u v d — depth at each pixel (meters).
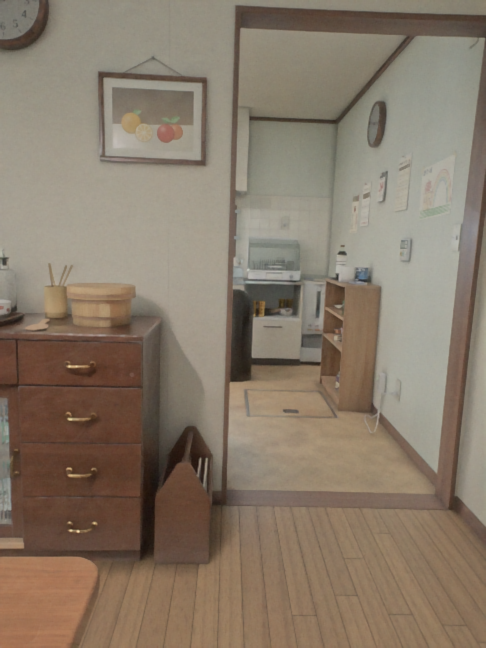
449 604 1.589
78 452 1.614
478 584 1.690
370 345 3.342
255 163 4.844
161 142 1.872
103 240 1.932
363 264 3.727
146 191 1.907
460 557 1.831
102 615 1.489
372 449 2.772
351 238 4.115
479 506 1.977
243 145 4.478
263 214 4.918
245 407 3.411
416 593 1.631
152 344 1.786
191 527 1.711
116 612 1.501
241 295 3.971
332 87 3.839
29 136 1.862
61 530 1.655
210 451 2.036
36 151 1.871
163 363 2.019
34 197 1.898
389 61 3.231
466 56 2.210
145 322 1.807
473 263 1.990
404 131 2.946
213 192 1.915
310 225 4.951
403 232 2.900
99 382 1.578
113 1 1.798
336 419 3.236
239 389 3.834
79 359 1.564
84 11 1.801
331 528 1.978
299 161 4.854
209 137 1.882
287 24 1.897
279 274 4.563
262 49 3.155
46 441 1.604
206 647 1.384
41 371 1.566
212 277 1.969
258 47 3.127
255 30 2.888
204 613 1.507
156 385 1.923
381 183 3.298
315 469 2.495
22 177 1.885
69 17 1.802
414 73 2.824
